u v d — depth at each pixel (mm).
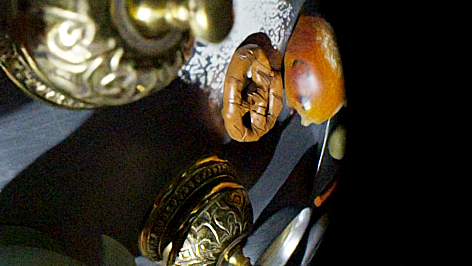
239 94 147
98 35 82
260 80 150
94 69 90
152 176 170
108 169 161
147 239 180
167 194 171
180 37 85
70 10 82
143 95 102
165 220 169
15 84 132
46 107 143
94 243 180
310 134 208
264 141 186
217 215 143
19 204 159
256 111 158
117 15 79
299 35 144
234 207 142
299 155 213
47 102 135
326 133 191
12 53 119
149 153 163
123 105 150
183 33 85
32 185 156
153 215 174
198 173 166
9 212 160
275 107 159
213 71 153
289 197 237
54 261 123
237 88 146
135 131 156
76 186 161
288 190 230
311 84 135
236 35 147
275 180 212
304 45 136
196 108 159
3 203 157
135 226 182
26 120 144
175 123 160
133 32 81
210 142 171
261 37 152
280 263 232
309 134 207
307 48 133
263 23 148
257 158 190
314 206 290
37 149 150
